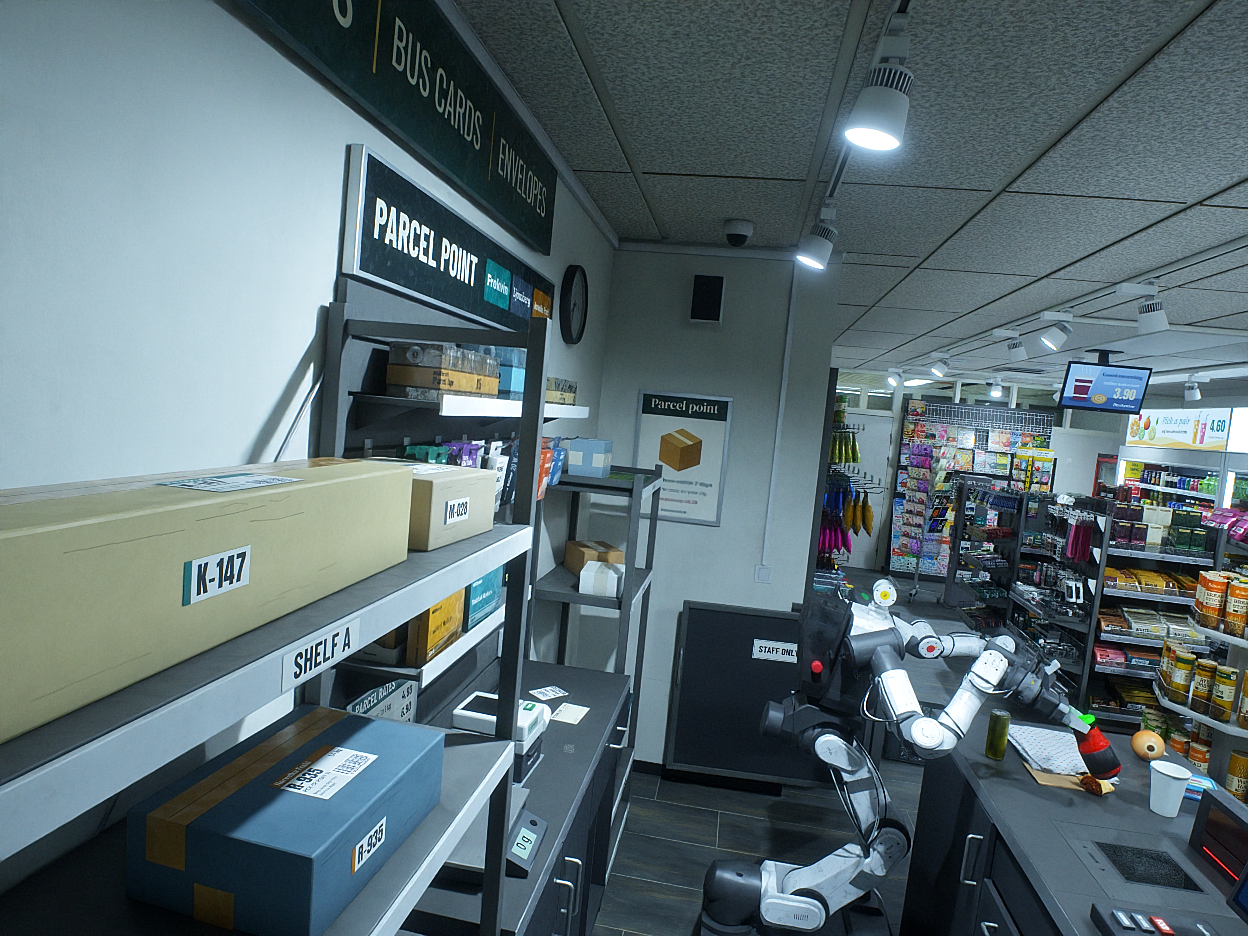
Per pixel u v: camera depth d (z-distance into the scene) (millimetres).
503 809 1208
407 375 1342
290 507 596
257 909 710
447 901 1309
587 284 2901
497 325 1969
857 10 1429
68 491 472
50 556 376
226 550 520
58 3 696
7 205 673
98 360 794
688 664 3467
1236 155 1862
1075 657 4529
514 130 1890
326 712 1008
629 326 3564
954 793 2102
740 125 2038
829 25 1477
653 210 3033
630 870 2878
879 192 2486
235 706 483
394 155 1383
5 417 696
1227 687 3076
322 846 713
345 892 762
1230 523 4483
